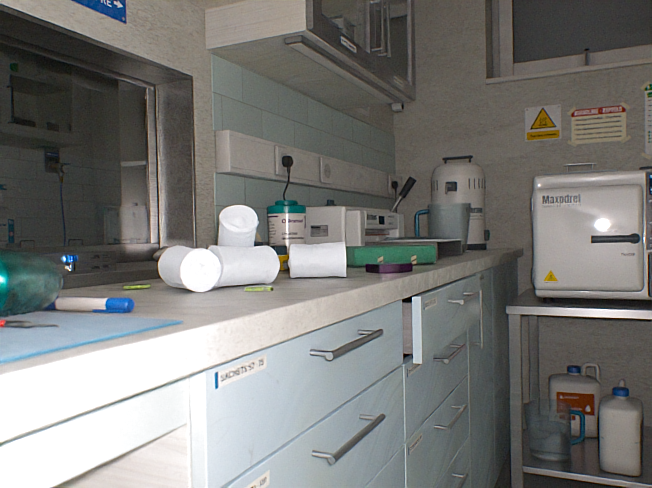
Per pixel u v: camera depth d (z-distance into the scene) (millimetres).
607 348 2446
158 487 561
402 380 1071
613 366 2438
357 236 1701
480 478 1745
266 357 635
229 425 571
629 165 2393
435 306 1156
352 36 1712
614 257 1855
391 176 2614
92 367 386
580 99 2466
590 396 2240
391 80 1849
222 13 1448
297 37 1382
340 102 2096
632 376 2408
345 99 2051
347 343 765
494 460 1976
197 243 1438
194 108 1433
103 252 1011
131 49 1241
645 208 1875
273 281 970
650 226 1867
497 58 2773
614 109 2410
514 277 2492
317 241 1758
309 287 844
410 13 2054
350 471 845
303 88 1885
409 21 2056
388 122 2759
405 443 1086
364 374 899
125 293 811
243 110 1619
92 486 599
